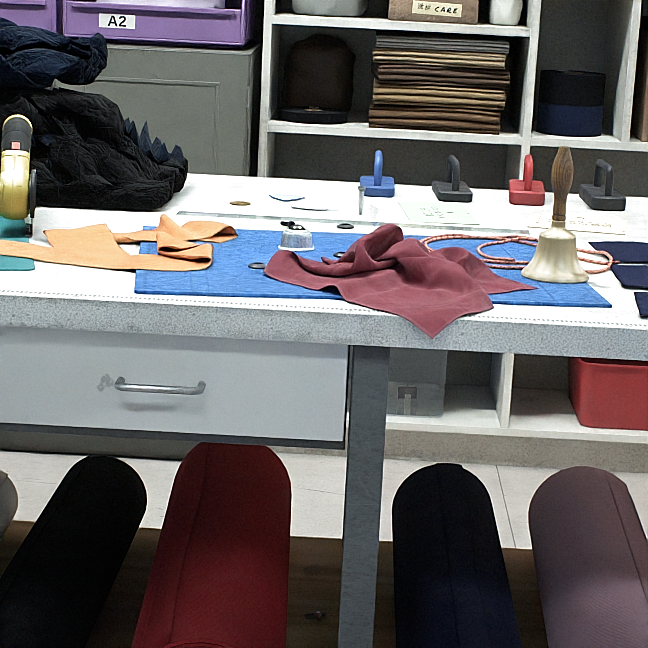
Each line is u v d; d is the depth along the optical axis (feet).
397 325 5.916
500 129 12.712
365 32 13.340
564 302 6.205
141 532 9.438
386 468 12.722
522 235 7.686
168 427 6.101
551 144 12.279
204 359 6.039
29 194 6.959
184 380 6.059
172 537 7.812
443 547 7.904
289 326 5.928
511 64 13.363
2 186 6.965
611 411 12.844
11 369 6.069
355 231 7.572
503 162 13.540
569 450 12.894
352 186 8.945
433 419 12.913
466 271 6.485
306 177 13.614
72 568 7.675
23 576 7.463
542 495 8.998
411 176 13.588
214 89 11.933
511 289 6.355
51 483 11.999
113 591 8.580
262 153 12.349
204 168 12.062
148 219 7.614
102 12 12.071
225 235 7.187
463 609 7.159
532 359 13.901
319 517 11.573
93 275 6.333
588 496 8.636
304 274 6.415
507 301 6.176
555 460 12.915
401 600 7.676
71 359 6.054
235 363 6.039
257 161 13.358
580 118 12.409
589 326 5.898
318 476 12.453
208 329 5.939
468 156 13.538
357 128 12.297
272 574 7.509
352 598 6.222
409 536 8.288
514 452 12.910
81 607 7.473
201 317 5.930
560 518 8.472
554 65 13.355
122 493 8.821
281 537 8.115
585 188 8.804
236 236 7.183
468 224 7.910
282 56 13.401
